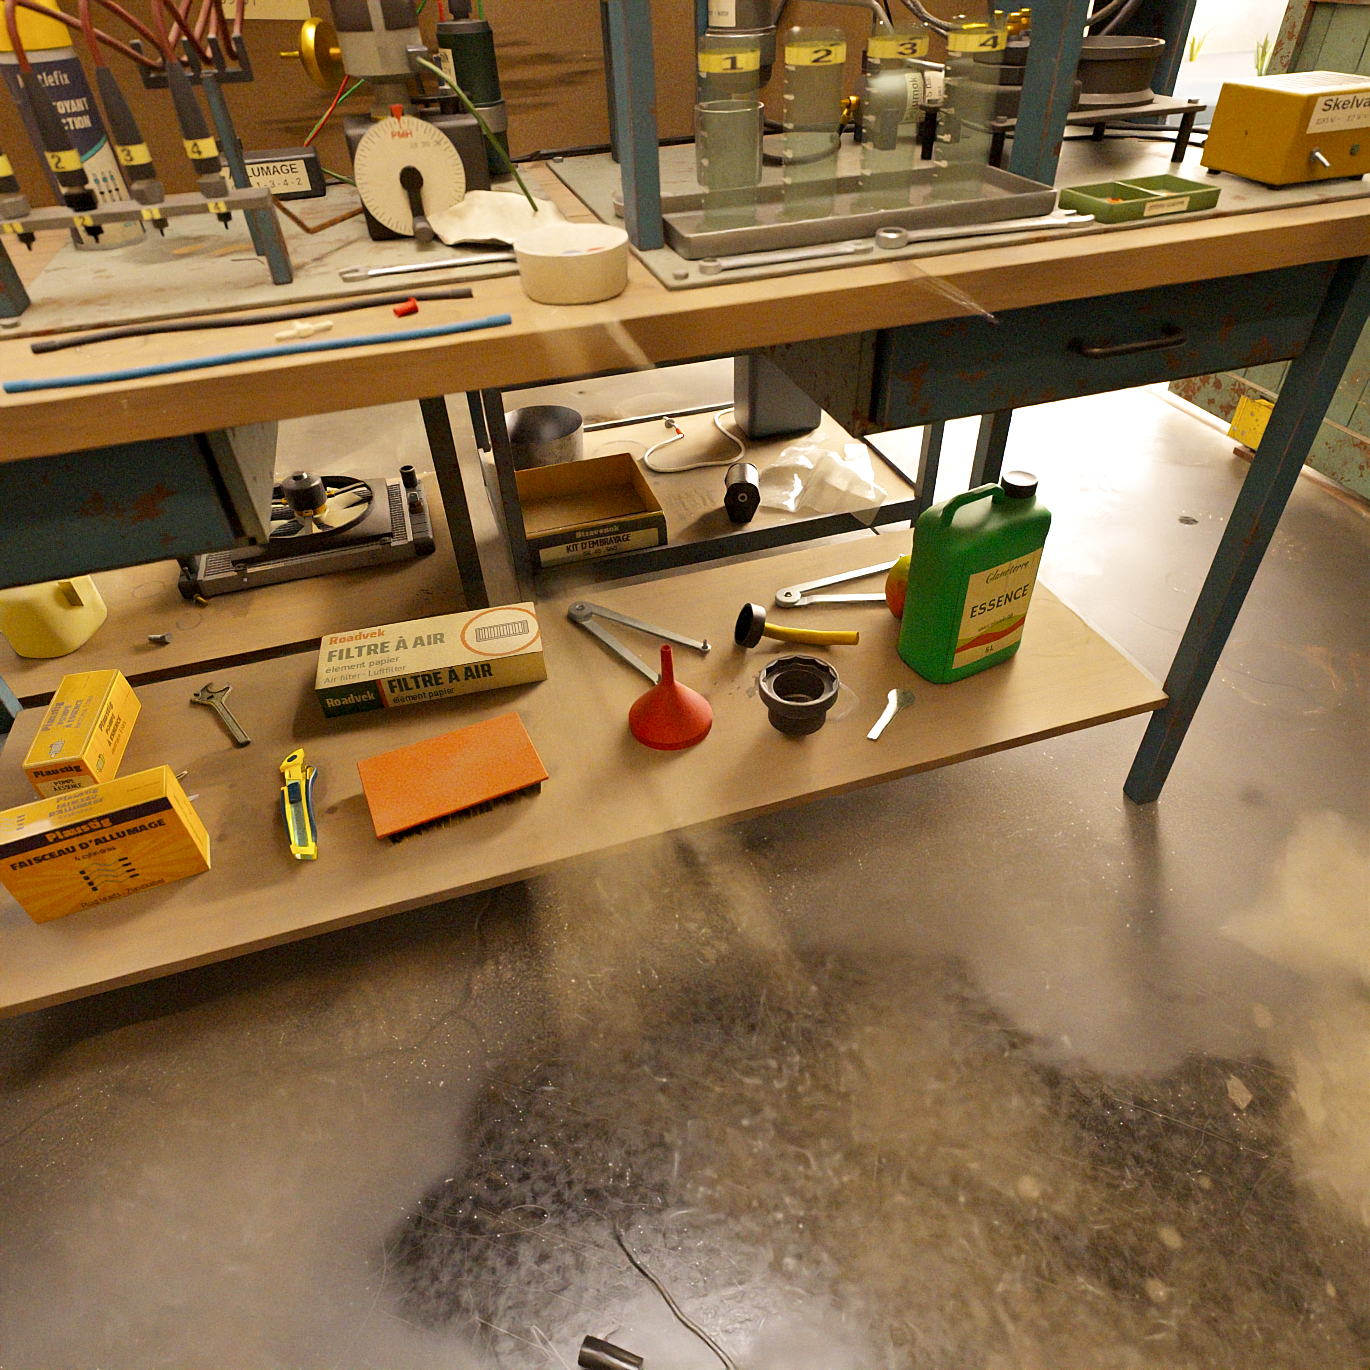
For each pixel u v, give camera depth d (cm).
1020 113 90.0
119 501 71.9
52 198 109.1
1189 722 137.4
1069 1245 100.0
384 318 72.8
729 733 132.5
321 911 110.8
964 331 85.7
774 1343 94.1
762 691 125.7
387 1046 120.6
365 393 68.5
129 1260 102.1
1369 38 193.2
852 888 137.5
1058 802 149.3
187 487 72.8
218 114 78.6
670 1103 113.5
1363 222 86.8
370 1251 101.9
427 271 80.4
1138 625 184.9
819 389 97.0
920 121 115.4
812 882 138.6
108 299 77.3
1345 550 203.2
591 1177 107.1
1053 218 84.2
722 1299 97.2
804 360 99.1
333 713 137.6
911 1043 118.4
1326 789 149.4
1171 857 139.9
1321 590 191.9
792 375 103.2
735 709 136.4
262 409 66.9
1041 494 227.2
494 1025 122.4
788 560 167.4
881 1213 103.1
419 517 186.9
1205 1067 114.7
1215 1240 99.9
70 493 70.5
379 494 189.5
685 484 194.9
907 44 78.9
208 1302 98.7
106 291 79.1
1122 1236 100.5
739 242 80.0
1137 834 143.6
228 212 75.8
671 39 118.4
